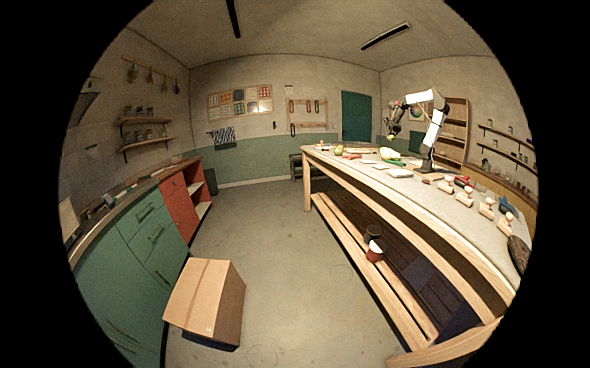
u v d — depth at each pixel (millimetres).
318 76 2292
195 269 655
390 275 671
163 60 752
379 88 2610
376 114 2914
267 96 2282
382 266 750
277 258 1186
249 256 1202
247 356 399
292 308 751
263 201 2212
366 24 822
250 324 620
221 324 422
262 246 1328
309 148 1310
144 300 315
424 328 277
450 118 1074
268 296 838
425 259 688
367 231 924
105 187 392
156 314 342
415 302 446
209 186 2400
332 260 1129
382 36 957
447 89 1013
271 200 2231
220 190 2745
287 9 688
